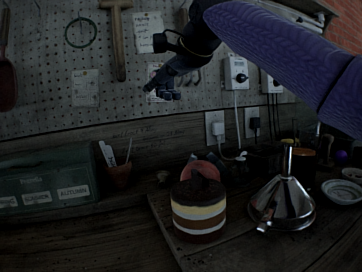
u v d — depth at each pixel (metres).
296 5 0.654
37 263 0.250
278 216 0.263
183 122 0.591
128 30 0.497
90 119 0.509
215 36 0.251
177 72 0.337
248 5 0.181
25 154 0.369
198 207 0.249
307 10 0.684
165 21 0.530
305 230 0.248
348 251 0.178
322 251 0.197
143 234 0.341
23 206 0.353
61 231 0.347
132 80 0.529
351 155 0.472
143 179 0.530
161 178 0.484
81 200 0.399
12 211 0.344
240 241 0.258
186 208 0.255
